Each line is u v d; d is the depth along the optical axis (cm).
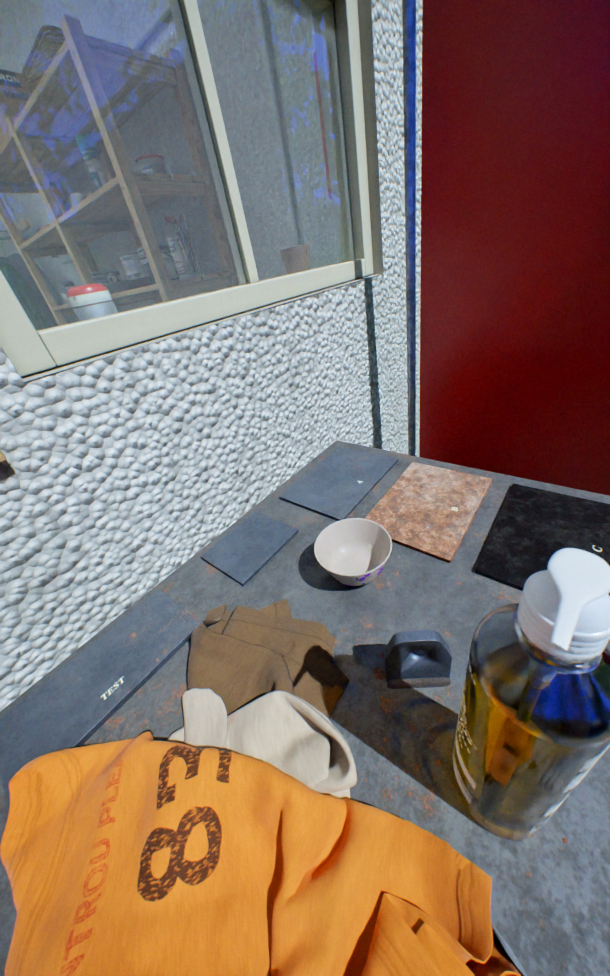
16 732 33.2
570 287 66.6
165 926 20.8
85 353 45.6
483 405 89.0
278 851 23.3
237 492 69.5
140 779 26.5
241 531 53.8
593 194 58.5
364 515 53.0
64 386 42.3
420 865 21.4
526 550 41.6
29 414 40.3
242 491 70.6
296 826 22.5
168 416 54.0
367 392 102.1
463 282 77.3
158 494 55.7
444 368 90.3
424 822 24.1
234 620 38.5
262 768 25.2
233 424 64.7
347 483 60.1
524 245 67.5
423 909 20.2
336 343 84.4
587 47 51.3
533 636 13.4
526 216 65.1
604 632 11.8
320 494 58.7
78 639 50.8
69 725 33.0
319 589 42.5
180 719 32.5
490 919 18.2
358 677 33.0
